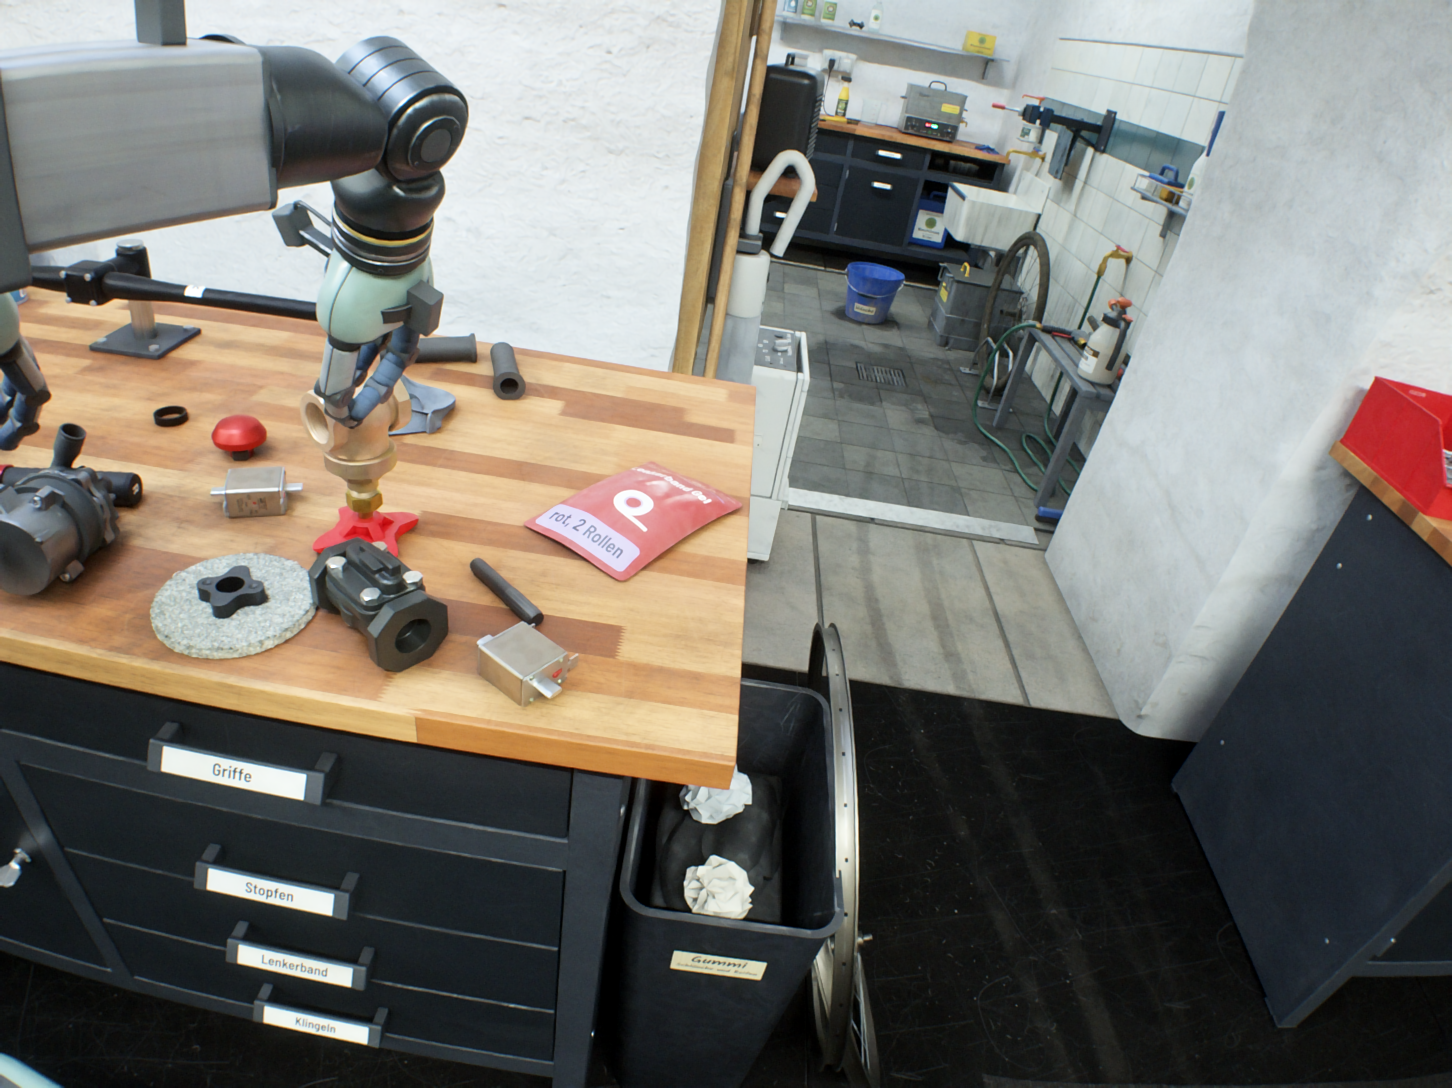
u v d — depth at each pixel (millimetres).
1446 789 1089
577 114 1219
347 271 491
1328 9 1481
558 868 723
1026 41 4792
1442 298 1274
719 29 1192
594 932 775
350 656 621
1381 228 1319
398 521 754
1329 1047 1293
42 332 1003
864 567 2363
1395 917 1128
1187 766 1749
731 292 1624
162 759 629
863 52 4944
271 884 723
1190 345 1916
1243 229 1745
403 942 815
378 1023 881
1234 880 1522
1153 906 1521
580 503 811
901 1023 1272
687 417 1064
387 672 613
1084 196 3596
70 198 278
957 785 1720
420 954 826
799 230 4952
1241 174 1770
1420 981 1417
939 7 4738
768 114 1717
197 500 754
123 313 1085
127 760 689
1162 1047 1278
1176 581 1839
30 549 575
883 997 1306
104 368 944
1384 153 1317
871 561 2395
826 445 2977
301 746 658
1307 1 1549
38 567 583
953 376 3799
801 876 1035
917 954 1380
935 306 4281
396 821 702
